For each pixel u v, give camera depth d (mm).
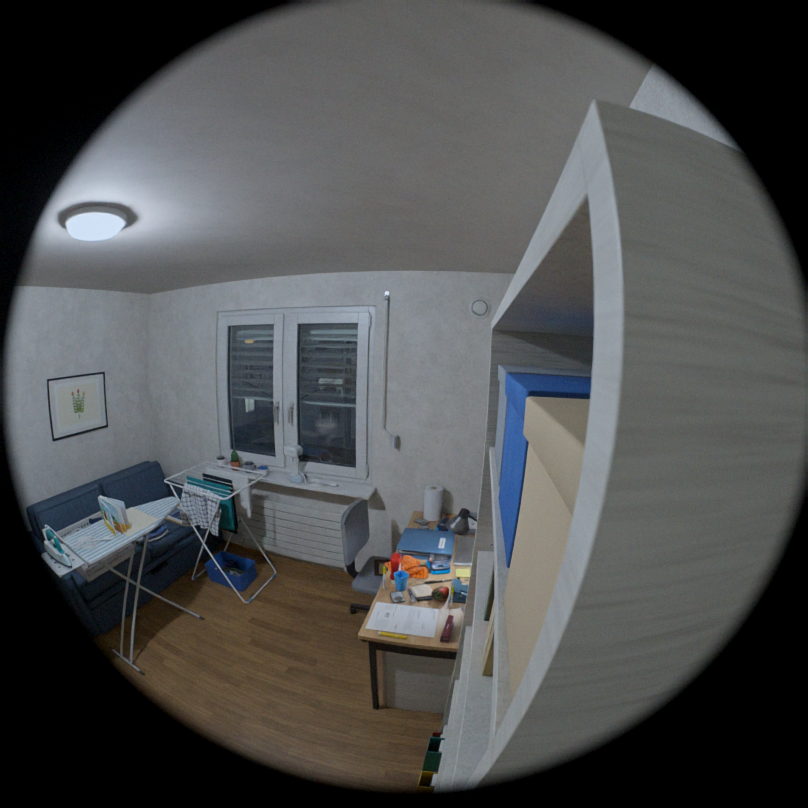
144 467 2724
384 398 2620
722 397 53
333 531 2737
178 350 2922
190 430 2987
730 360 52
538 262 150
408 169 916
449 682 1358
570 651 64
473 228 1456
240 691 1370
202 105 472
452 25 323
